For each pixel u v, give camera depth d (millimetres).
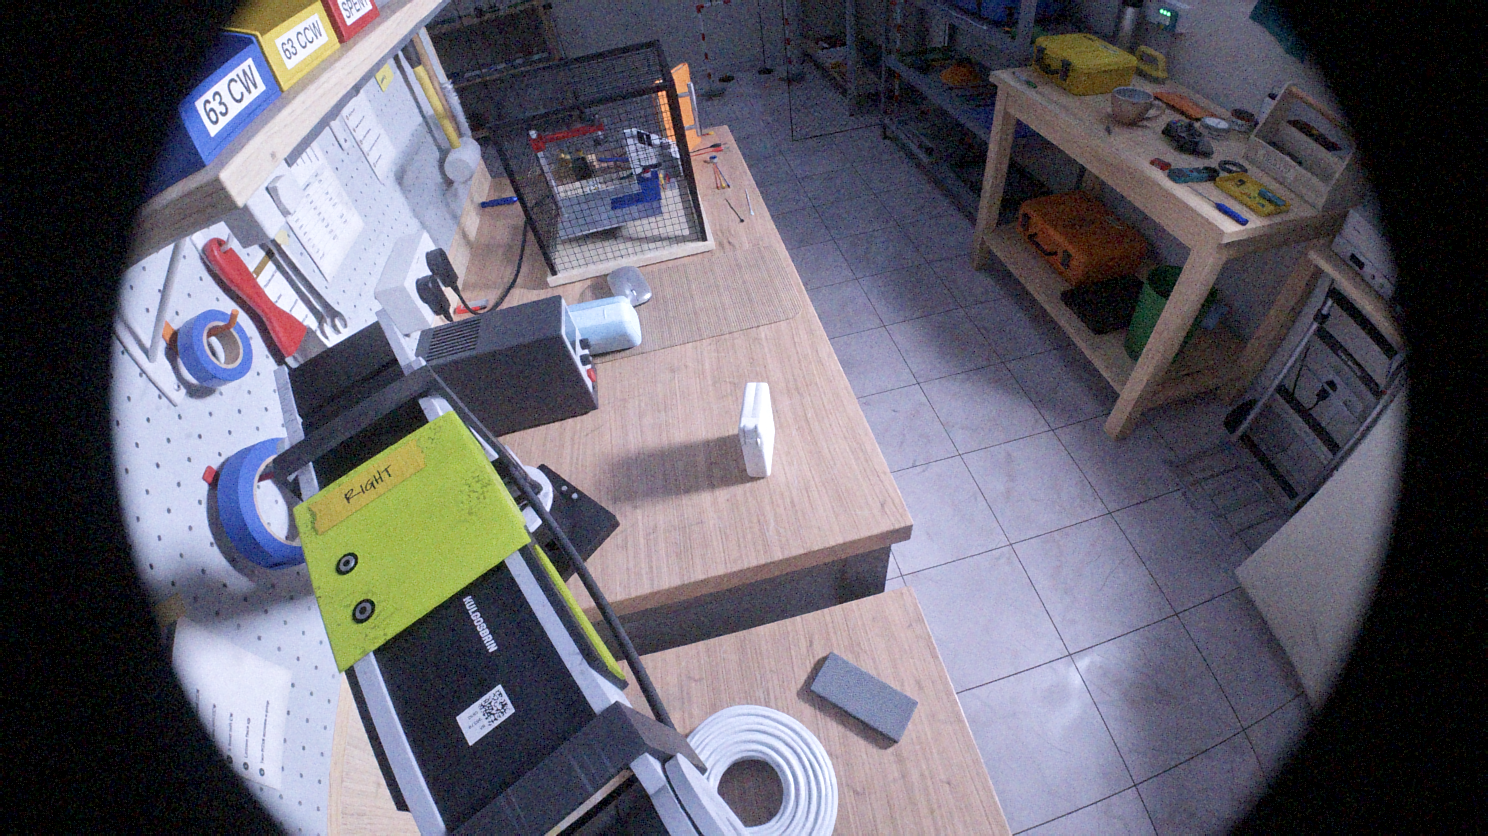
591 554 625
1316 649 995
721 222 1068
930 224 2487
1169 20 1465
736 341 838
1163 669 1196
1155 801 1018
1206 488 1484
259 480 415
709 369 805
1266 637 1192
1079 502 1514
